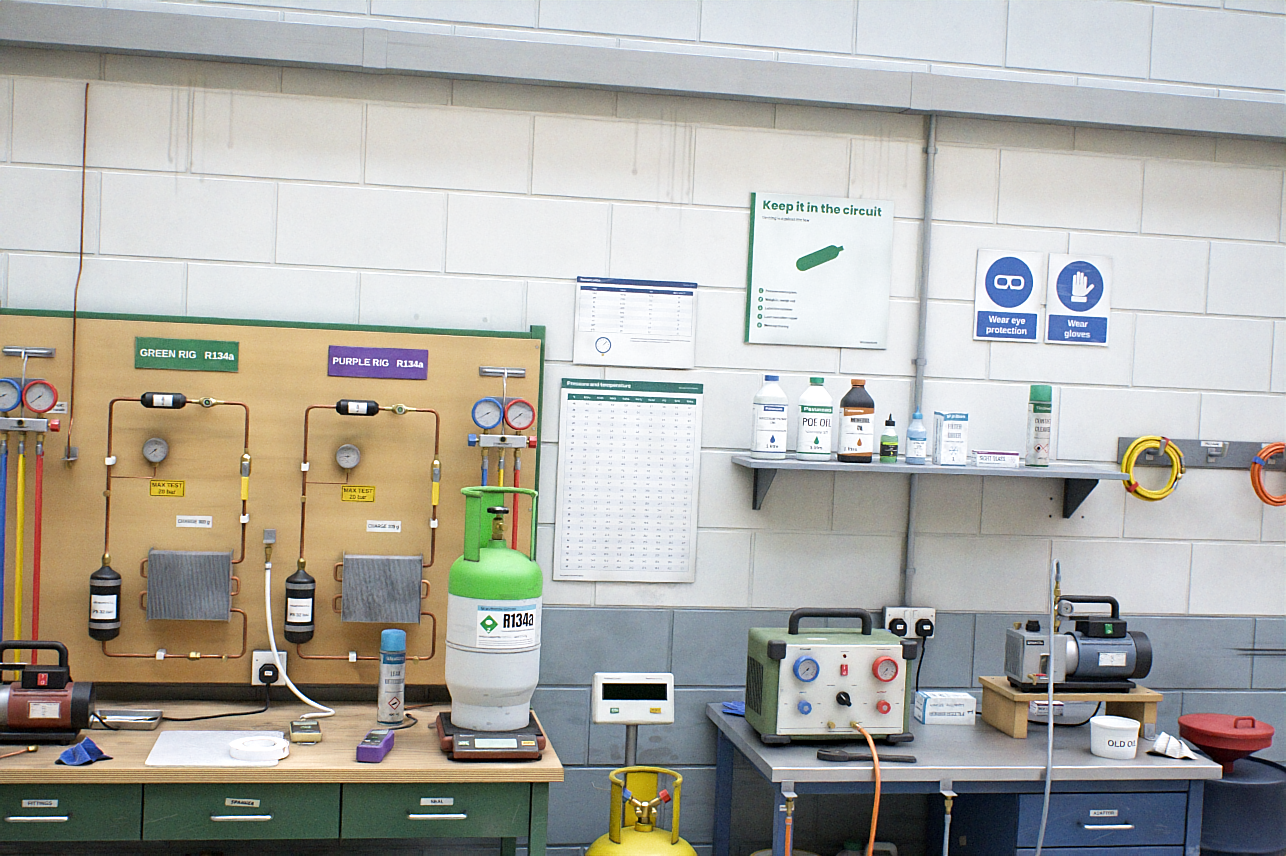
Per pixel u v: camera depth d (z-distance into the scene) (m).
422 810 3.699
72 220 4.141
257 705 4.220
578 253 4.386
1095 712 4.399
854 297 4.530
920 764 3.907
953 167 4.569
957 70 4.556
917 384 4.560
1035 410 4.514
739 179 4.458
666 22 4.397
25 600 4.097
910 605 4.589
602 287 4.397
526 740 3.783
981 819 4.192
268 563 4.147
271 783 3.633
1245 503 4.791
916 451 4.455
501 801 3.732
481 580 3.791
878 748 4.053
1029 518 4.667
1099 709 4.650
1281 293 4.776
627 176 4.399
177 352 4.131
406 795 3.691
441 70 4.194
